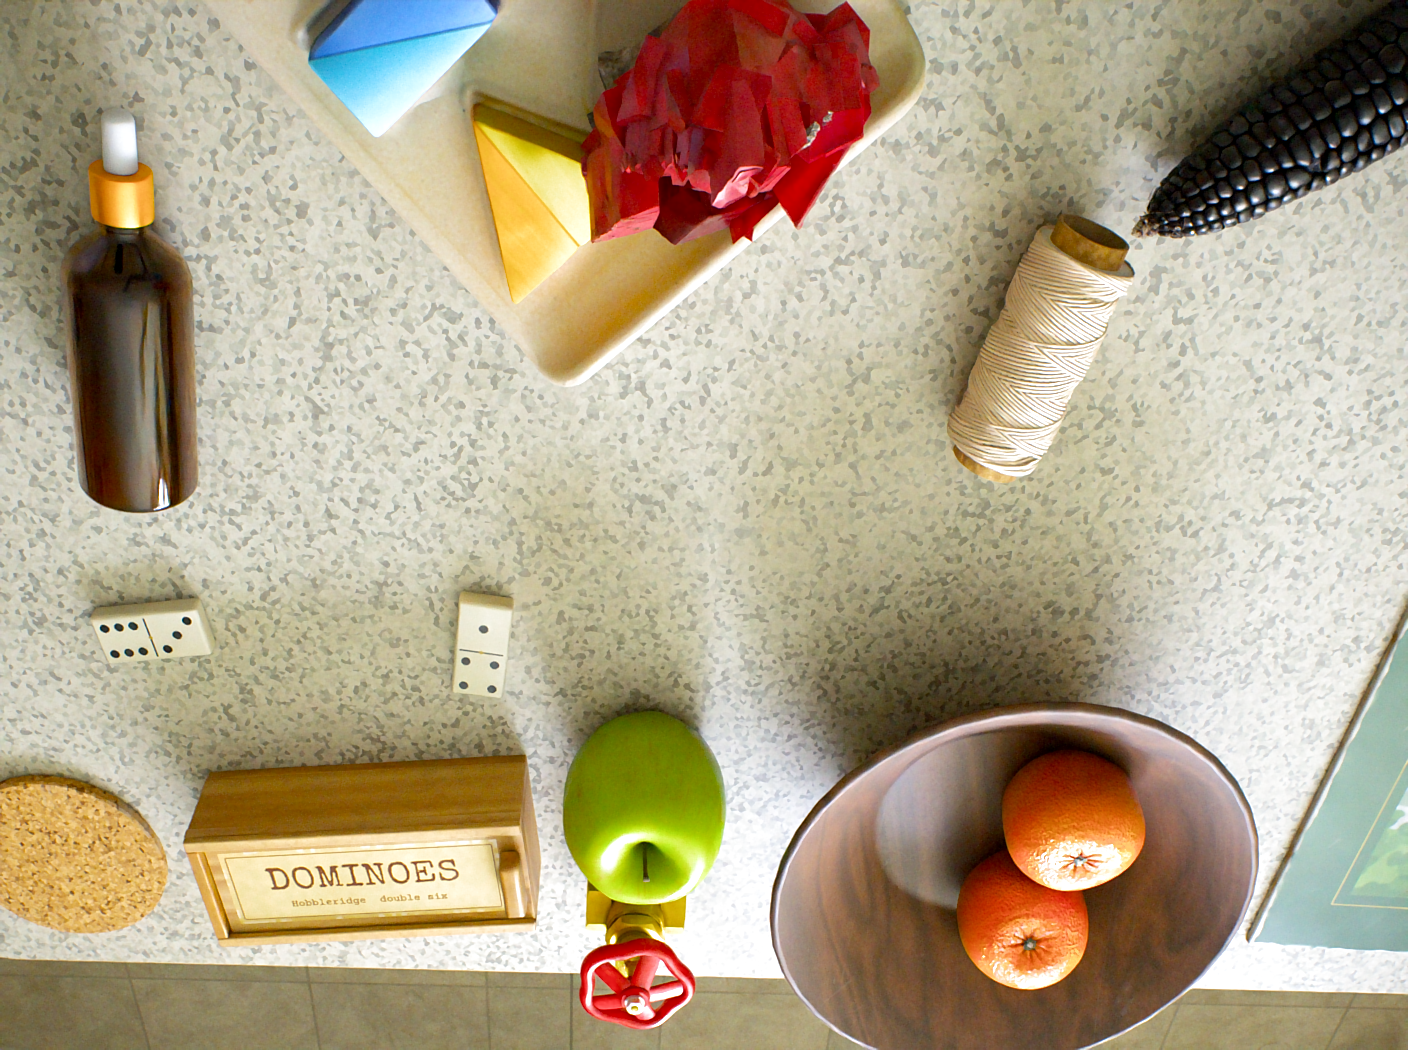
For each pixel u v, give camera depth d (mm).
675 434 530
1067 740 602
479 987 1848
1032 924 615
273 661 593
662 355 511
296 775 624
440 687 603
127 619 568
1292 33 446
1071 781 581
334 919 629
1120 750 583
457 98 441
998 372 483
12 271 488
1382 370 518
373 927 630
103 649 577
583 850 573
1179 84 455
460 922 630
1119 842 578
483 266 478
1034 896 614
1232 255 490
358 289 494
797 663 597
